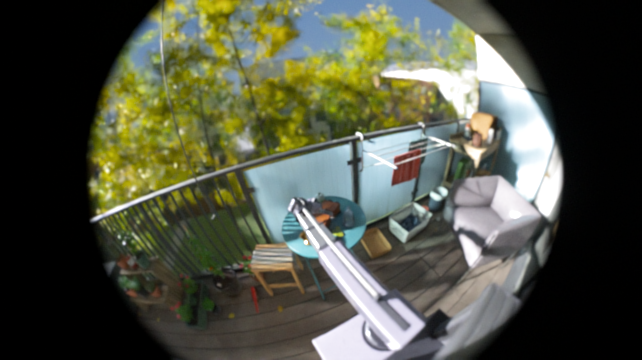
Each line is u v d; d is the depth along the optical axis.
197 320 0.782
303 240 0.845
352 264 0.436
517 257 0.837
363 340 0.339
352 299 0.382
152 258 0.903
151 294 0.684
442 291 0.966
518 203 0.761
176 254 1.080
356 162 1.369
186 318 0.707
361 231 0.938
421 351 0.249
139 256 0.776
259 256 1.118
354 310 1.028
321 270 1.416
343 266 0.460
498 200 0.991
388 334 0.255
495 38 1.075
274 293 1.217
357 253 1.541
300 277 1.364
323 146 1.195
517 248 0.680
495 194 1.055
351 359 0.287
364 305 0.339
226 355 0.632
